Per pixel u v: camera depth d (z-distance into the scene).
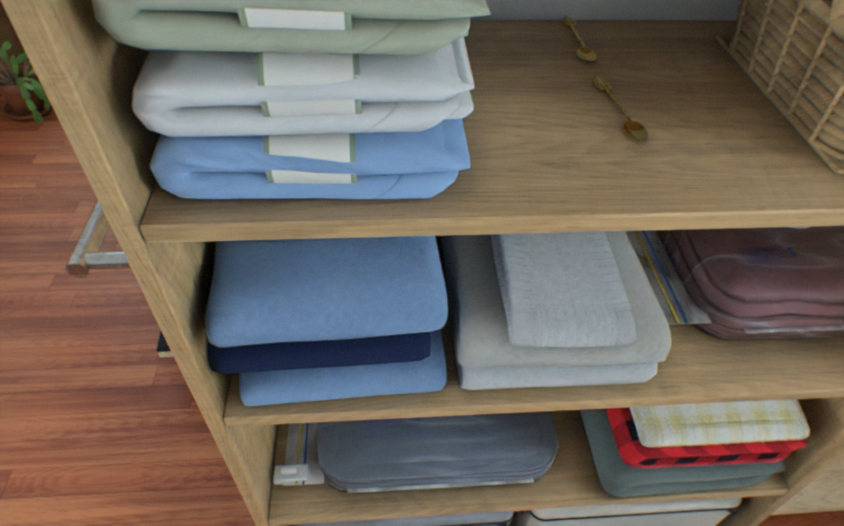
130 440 1.419
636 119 0.584
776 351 0.768
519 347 0.628
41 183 2.059
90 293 1.727
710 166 0.534
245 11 0.362
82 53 0.378
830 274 0.727
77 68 0.371
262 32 0.374
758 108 0.606
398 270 0.599
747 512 1.090
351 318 0.578
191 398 1.502
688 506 1.056
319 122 0.423
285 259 0.600
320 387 0.664
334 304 0.578
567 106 0.596
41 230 1.900
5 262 1.800
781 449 0.863
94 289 1.738
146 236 0.462
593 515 1.046
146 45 0.374
